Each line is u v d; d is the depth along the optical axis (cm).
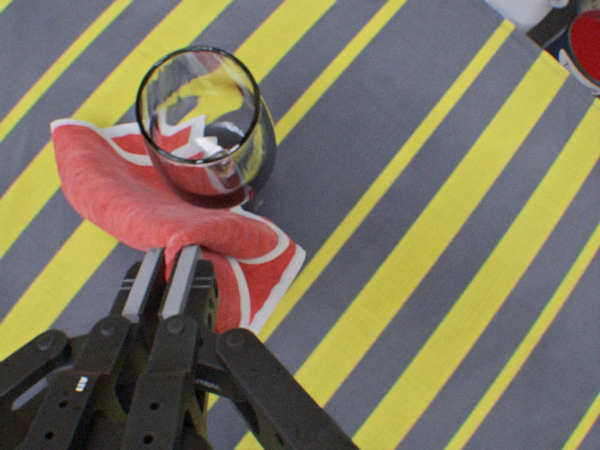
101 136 31.1
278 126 34.4
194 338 13.3
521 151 35.8
